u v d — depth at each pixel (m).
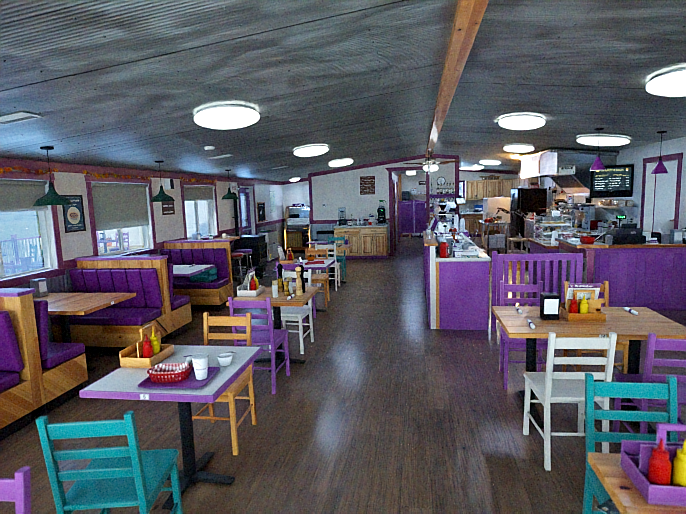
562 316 3.527
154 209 7.407
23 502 1.464
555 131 6.877
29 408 3.610
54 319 5.238
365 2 2.327
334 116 5.149
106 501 1.960
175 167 7.381
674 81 3.476
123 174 6.607
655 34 2.793
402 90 4.385
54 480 1.895
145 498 1.953
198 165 7.579
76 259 5.643
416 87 4.357
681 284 6.248
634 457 1.565
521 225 13.035
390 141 8.266
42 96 2.996
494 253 5.513
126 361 2.733
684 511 1.382
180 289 7.155
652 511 1.387
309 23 2.479
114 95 3.215
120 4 1.972
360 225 12.263
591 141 7.050
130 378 2.569
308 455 3.064
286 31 2.537
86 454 1.886
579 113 5.389
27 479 1.481
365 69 3.511
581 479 2.718
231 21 2.297
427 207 12.365
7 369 3.531
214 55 2.741
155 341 2.805
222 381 2.484
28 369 3.612
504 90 4.507
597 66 3.521
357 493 2.657
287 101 4.124
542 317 3.477
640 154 7.826
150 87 3.140
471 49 3.322
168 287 5.642
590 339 2.684
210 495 2.682
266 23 2.391
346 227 12.178
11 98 2.954
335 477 2.815
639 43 2.958
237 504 2.596
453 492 2.638
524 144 8.726
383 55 3.233
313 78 3.525
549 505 2.504
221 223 9.933
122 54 2.505
